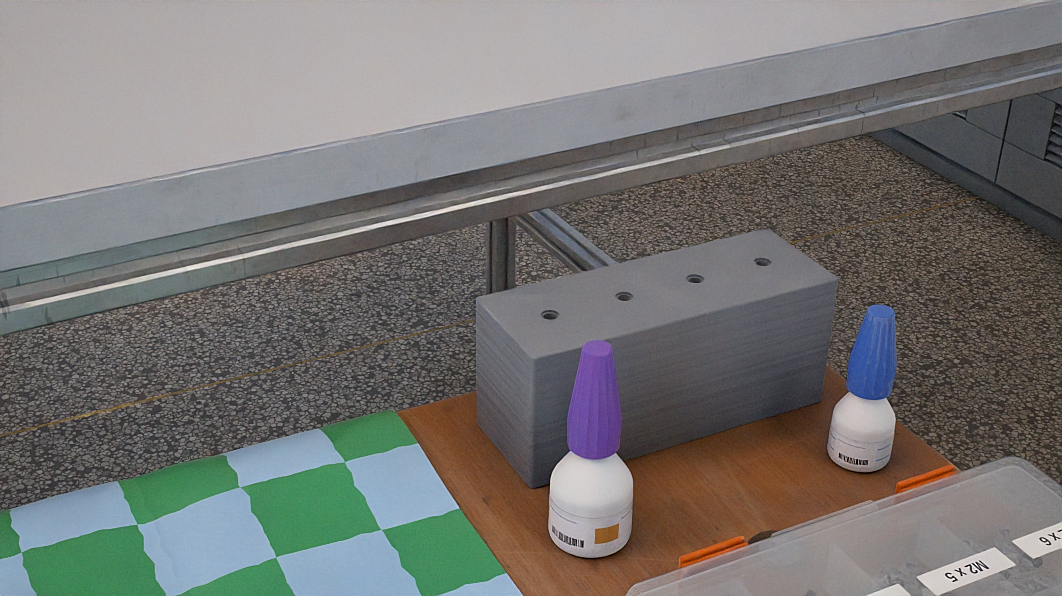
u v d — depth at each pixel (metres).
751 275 0.580
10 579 0.497
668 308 0.556
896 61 0.736
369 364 1.961
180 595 0.496
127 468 1.745
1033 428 1.848
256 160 0.578
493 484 0.556
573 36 0.712
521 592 0.501
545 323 0.544
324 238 0.624
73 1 0.749
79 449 1.778
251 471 0.548
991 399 1.906
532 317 0.548
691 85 0.675
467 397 0.609
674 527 0.534
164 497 0.537
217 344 2.002
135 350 1.985
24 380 1.914
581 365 0.489
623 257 2.248
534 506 0.544
